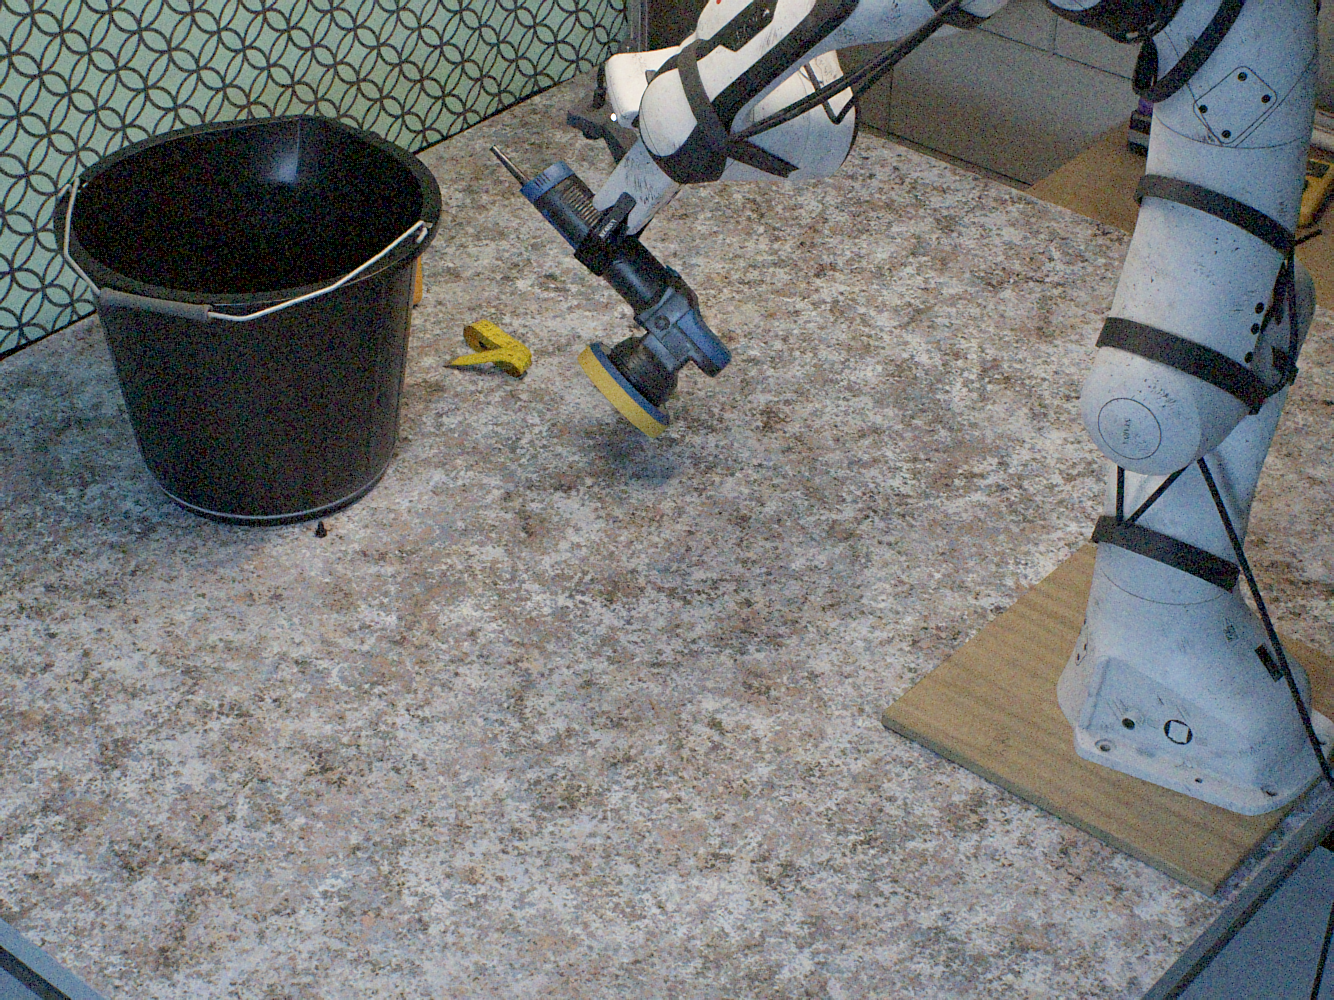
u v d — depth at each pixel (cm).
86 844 190.4
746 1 198.5
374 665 208.4
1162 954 182.7
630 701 205.2
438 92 282.1
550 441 235.8
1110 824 192.0
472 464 232.5
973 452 235.4
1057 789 195.2
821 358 248.4
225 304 203.9
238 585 217.0
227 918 184.3
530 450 234.5
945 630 213.4
